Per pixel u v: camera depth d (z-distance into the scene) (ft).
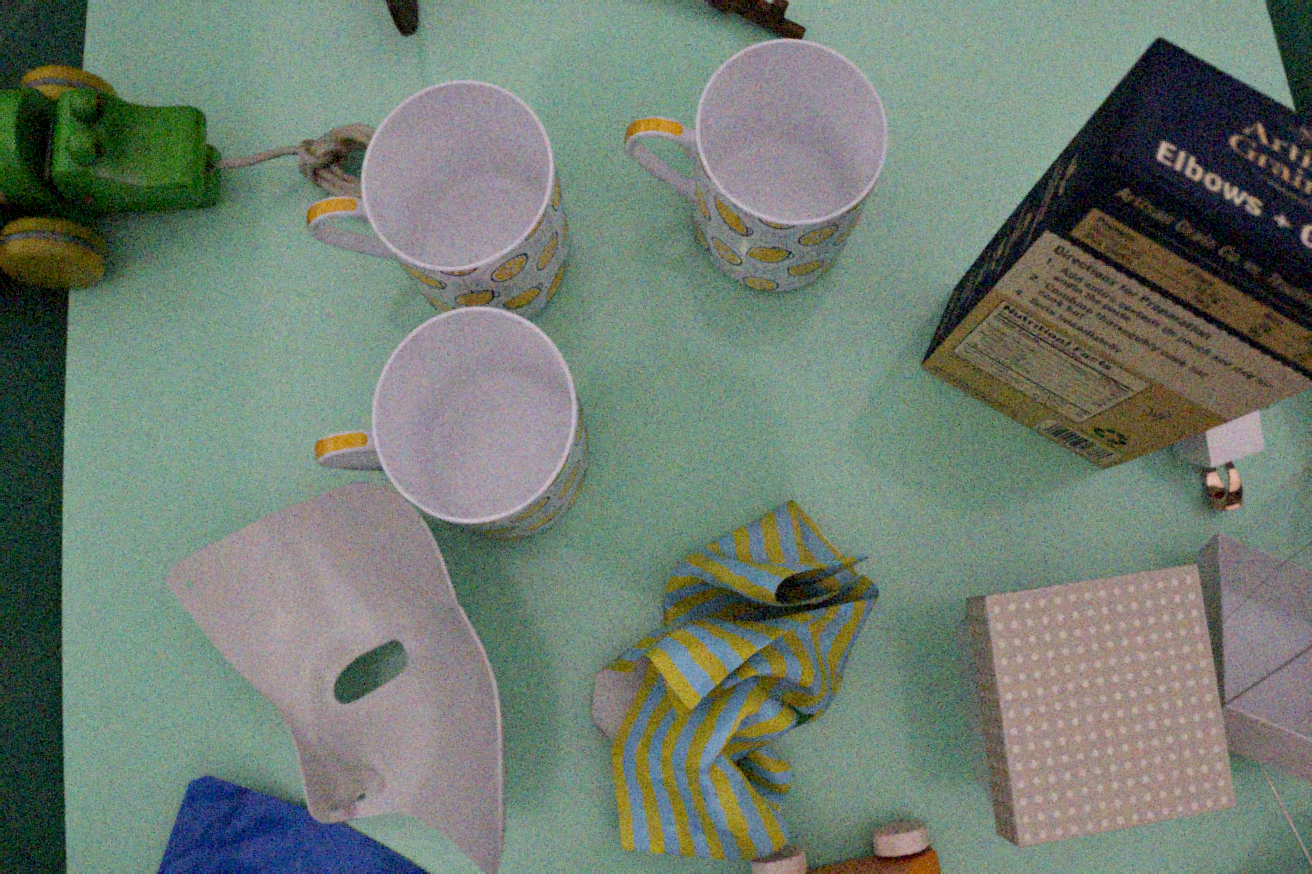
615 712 1.364
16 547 1.454
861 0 1.621
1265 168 0.825
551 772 1.388
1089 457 1.455
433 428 1.453
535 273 1.365
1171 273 0.922
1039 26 1.615
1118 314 1.035
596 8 1.616
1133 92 0.848
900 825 1.343
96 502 1.459
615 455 1.474
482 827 1.203
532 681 1.412
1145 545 1.450
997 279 1.128
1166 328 1.008
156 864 1.359
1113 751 1.140
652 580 1.440
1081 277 1.013
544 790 1.384
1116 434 1.317
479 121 1.380
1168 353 1.049
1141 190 0.840
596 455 1.474
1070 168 0.987
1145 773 1.135
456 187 1.529
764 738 1.261
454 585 1.438
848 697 1.409
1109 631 1.167
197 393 1.491
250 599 1.352
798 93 1.414
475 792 1.230
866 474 1.470
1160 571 1.180
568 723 1.401
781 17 1.554
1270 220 0.815
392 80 1.591
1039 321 1.145
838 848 1.369
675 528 1.454
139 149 1.397
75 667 1.411
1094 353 1.140
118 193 1.404
